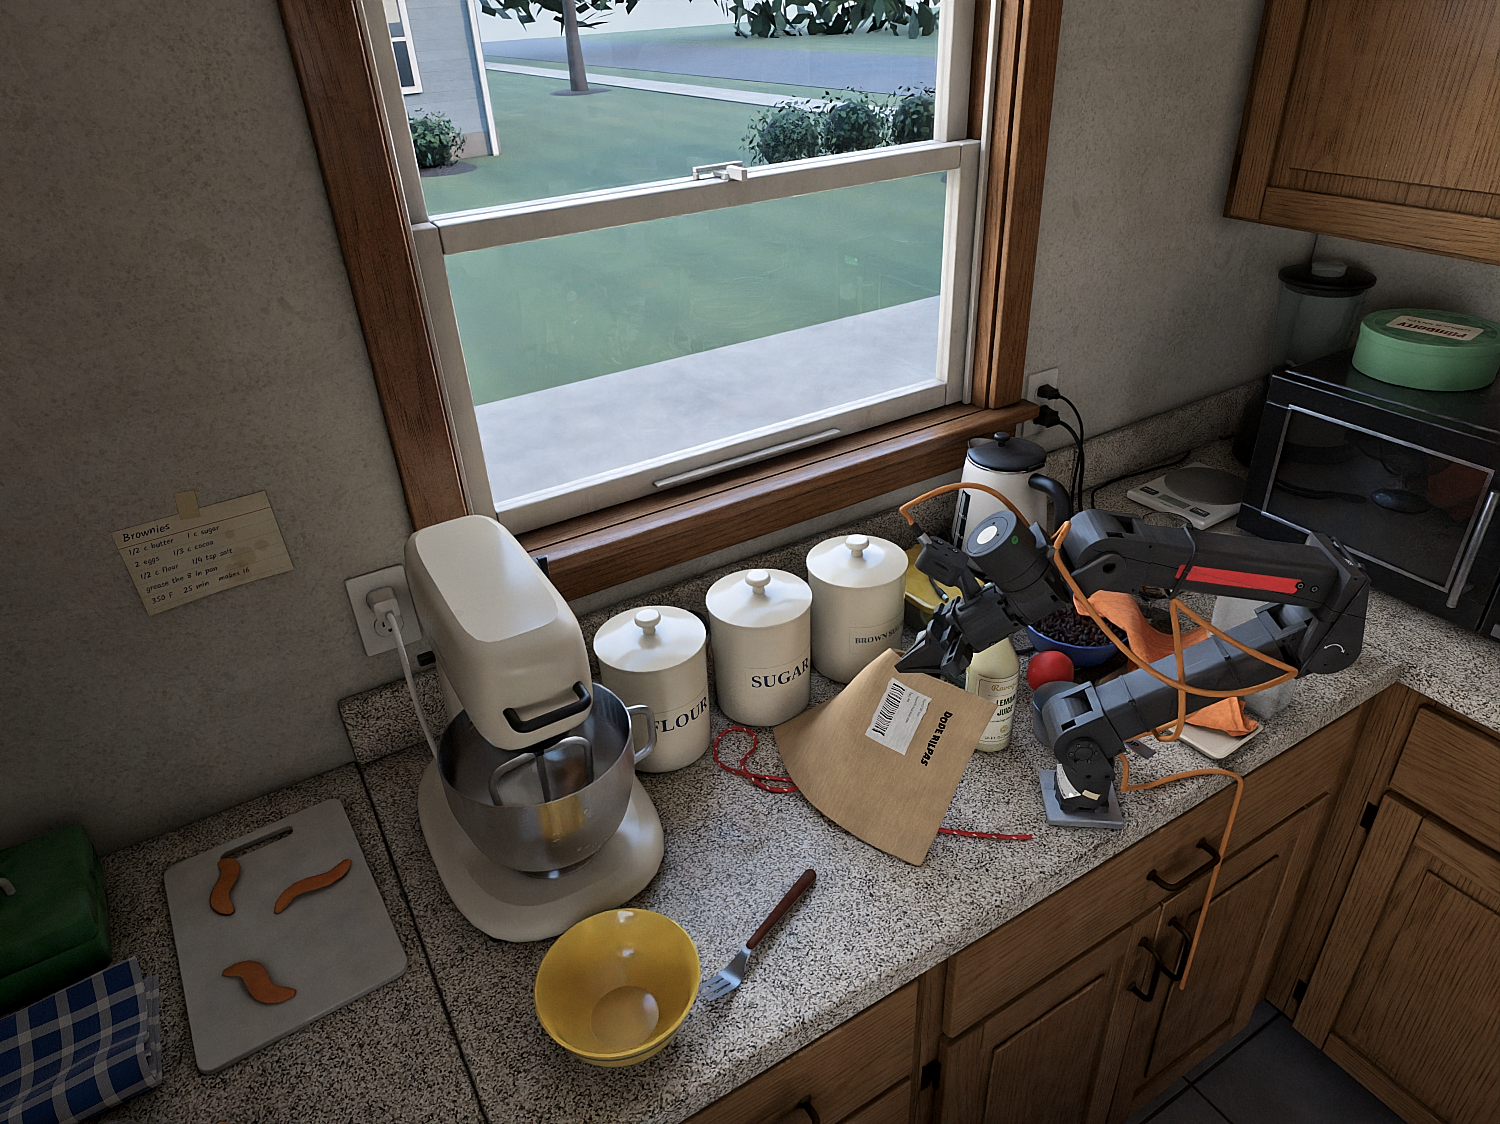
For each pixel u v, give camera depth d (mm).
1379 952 1539
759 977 965
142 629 1063
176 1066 913
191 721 1135
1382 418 1384
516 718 874
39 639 1014
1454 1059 1473
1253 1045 1818
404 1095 878
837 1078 1021
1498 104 1308
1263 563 938
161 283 936
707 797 1181
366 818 1178
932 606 1389
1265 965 1638
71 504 976
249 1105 877
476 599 945
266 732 1190
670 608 1236
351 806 1197
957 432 1537
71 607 1017
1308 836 1472
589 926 953
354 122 949
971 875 1060
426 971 989
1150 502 1736
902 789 1105
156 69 866
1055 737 1062
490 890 1029
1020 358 1578
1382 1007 1556
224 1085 895
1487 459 1284
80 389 939
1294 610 997
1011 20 1325
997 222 1457
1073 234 1543
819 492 1477
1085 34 1387
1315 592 951
